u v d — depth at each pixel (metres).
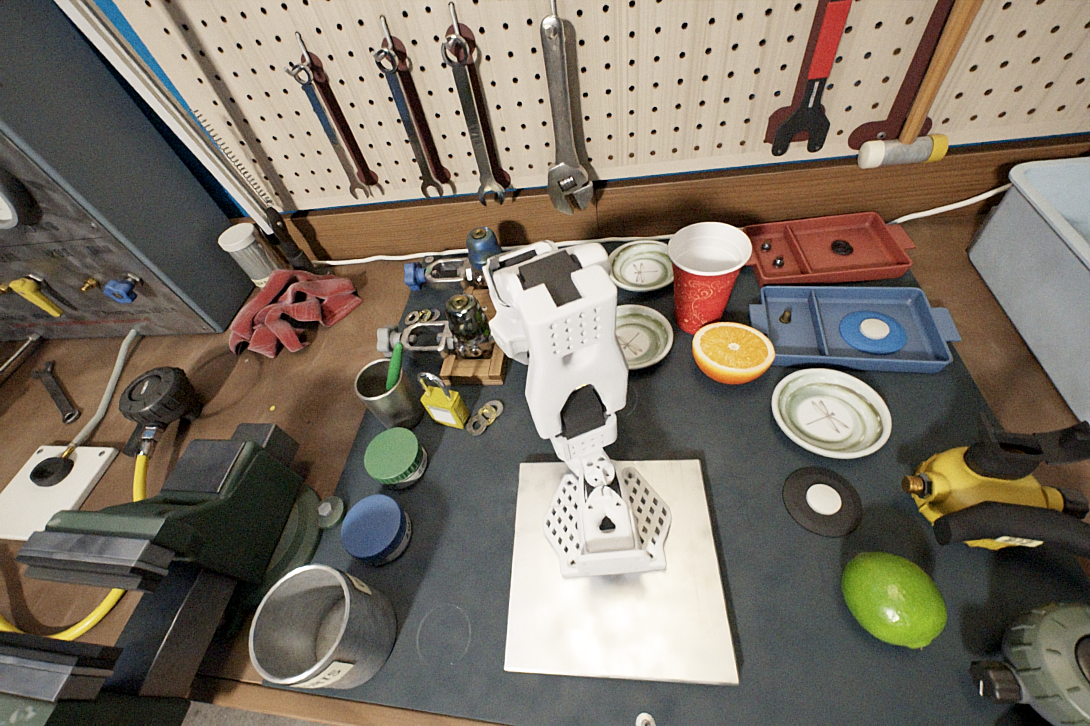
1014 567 0.344
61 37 0.496
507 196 0.630
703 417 0.464
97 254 0.578
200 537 0.352
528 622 0.366
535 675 0.356
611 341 0.261
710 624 0.343
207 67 0.532
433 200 0.659
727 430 0.451
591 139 0.547
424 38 0.482
